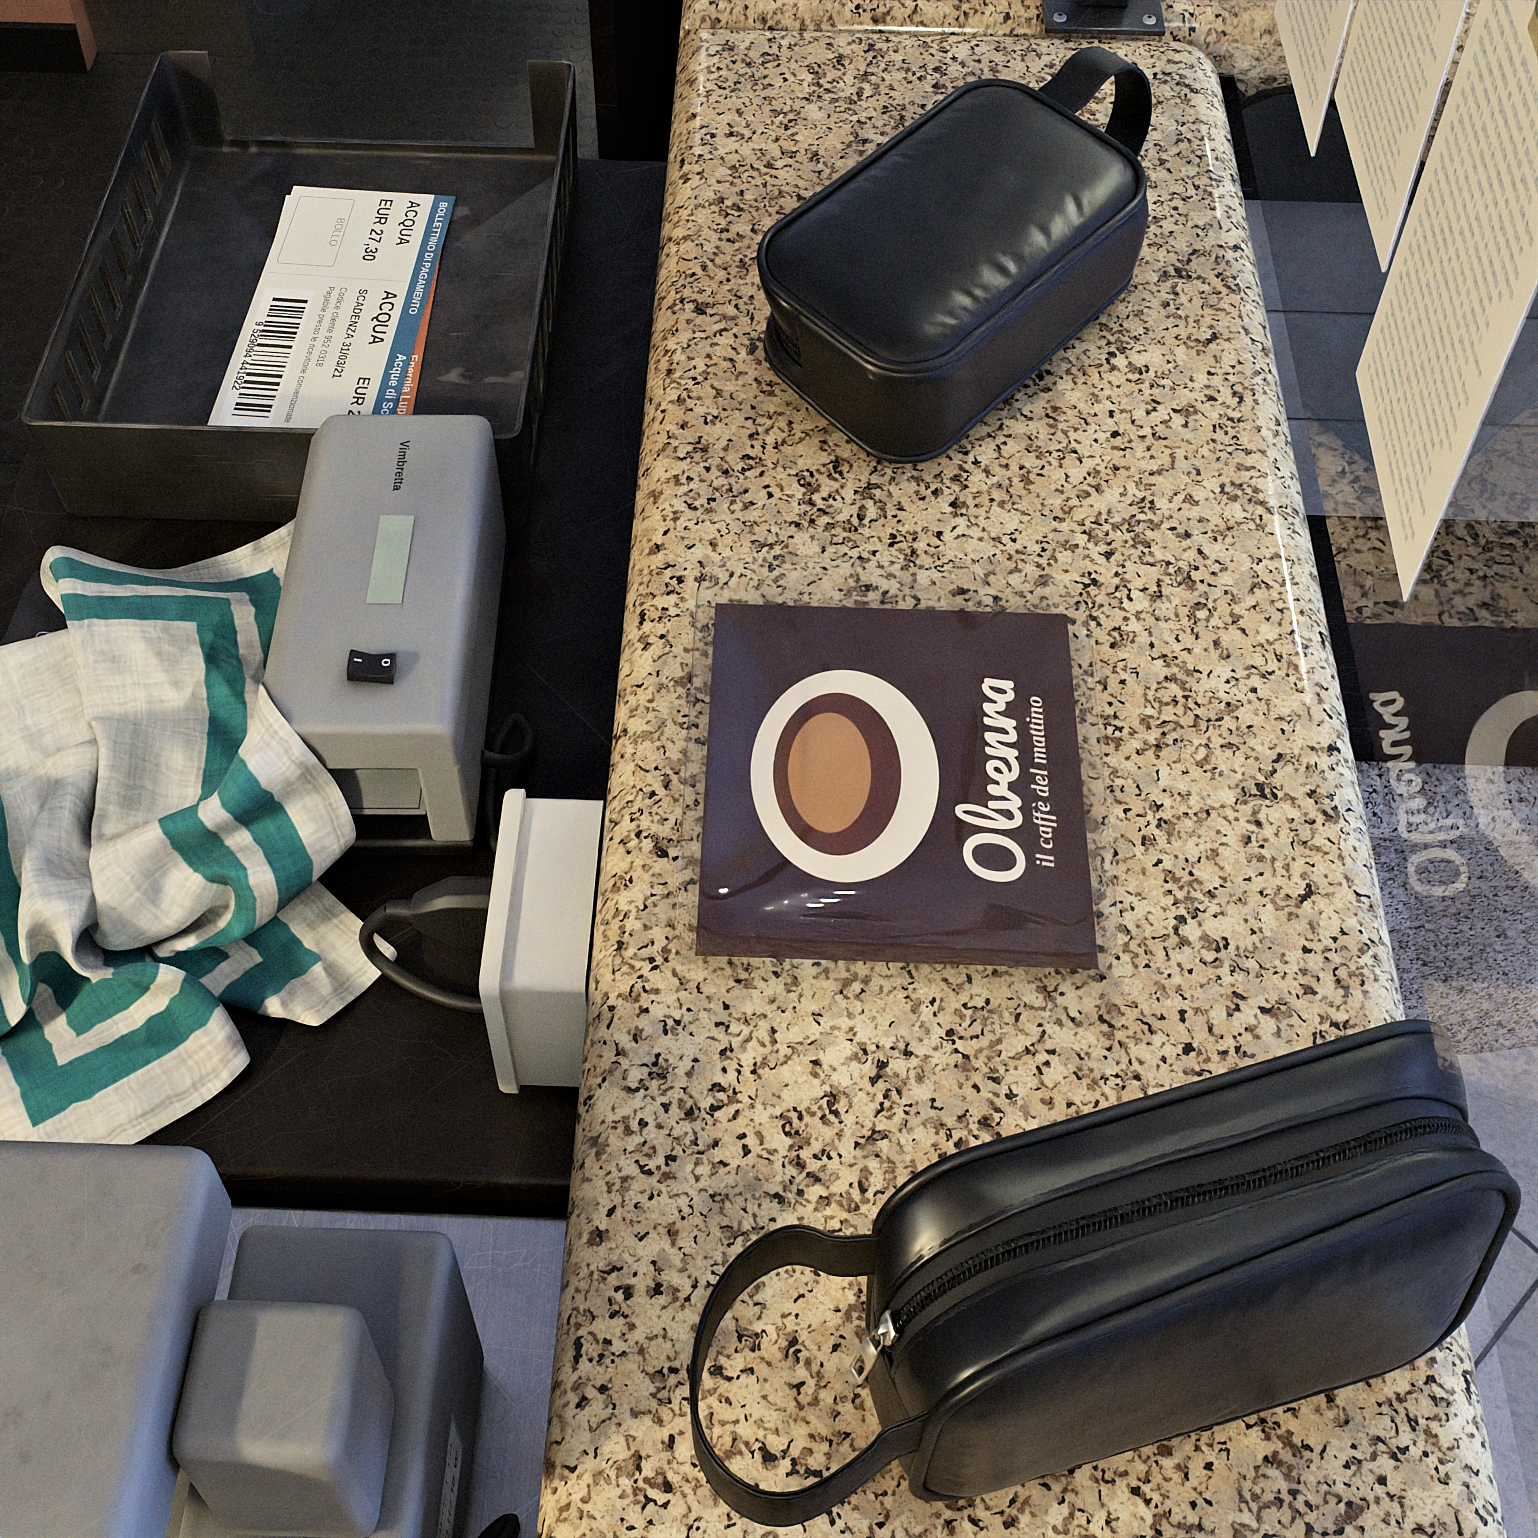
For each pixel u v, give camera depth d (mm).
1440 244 472
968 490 824
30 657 850
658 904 696
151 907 765
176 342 1024
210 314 1038
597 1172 636
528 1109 758
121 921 759
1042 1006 671
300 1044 774
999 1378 479
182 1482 592
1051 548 804
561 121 1103
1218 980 678
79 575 871
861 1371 593
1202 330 888
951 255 818
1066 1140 515
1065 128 872
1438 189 475
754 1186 630
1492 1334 1741
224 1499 527
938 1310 502
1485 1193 521
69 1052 760
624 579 928
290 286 1050
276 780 767
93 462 917
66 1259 518
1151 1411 535
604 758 863
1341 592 1449
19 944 754
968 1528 565
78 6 2625
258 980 782
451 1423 618
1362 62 542
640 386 1011
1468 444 449
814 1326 602
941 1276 503
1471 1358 609
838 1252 534
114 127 2592
